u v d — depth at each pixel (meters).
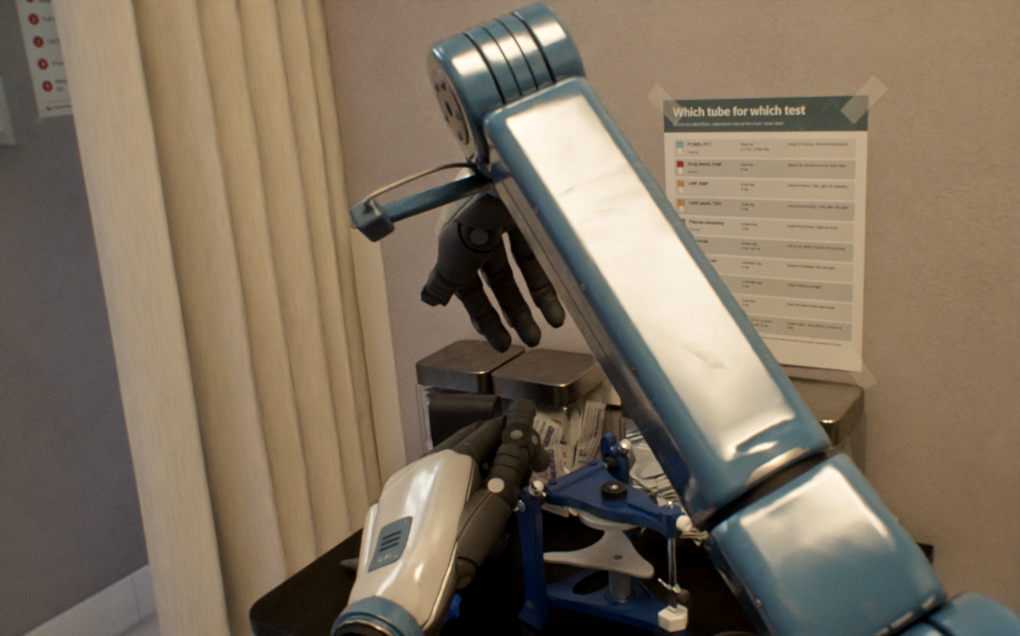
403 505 0.722
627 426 1.172
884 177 0.940
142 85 1.070
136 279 1.123
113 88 1.068
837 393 0.976
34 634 2.384
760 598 0.438
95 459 2.506
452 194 0.627
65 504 2.444
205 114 1.117
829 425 0.913
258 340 1.242
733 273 1.046
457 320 1.264
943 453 0.983
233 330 1.188
